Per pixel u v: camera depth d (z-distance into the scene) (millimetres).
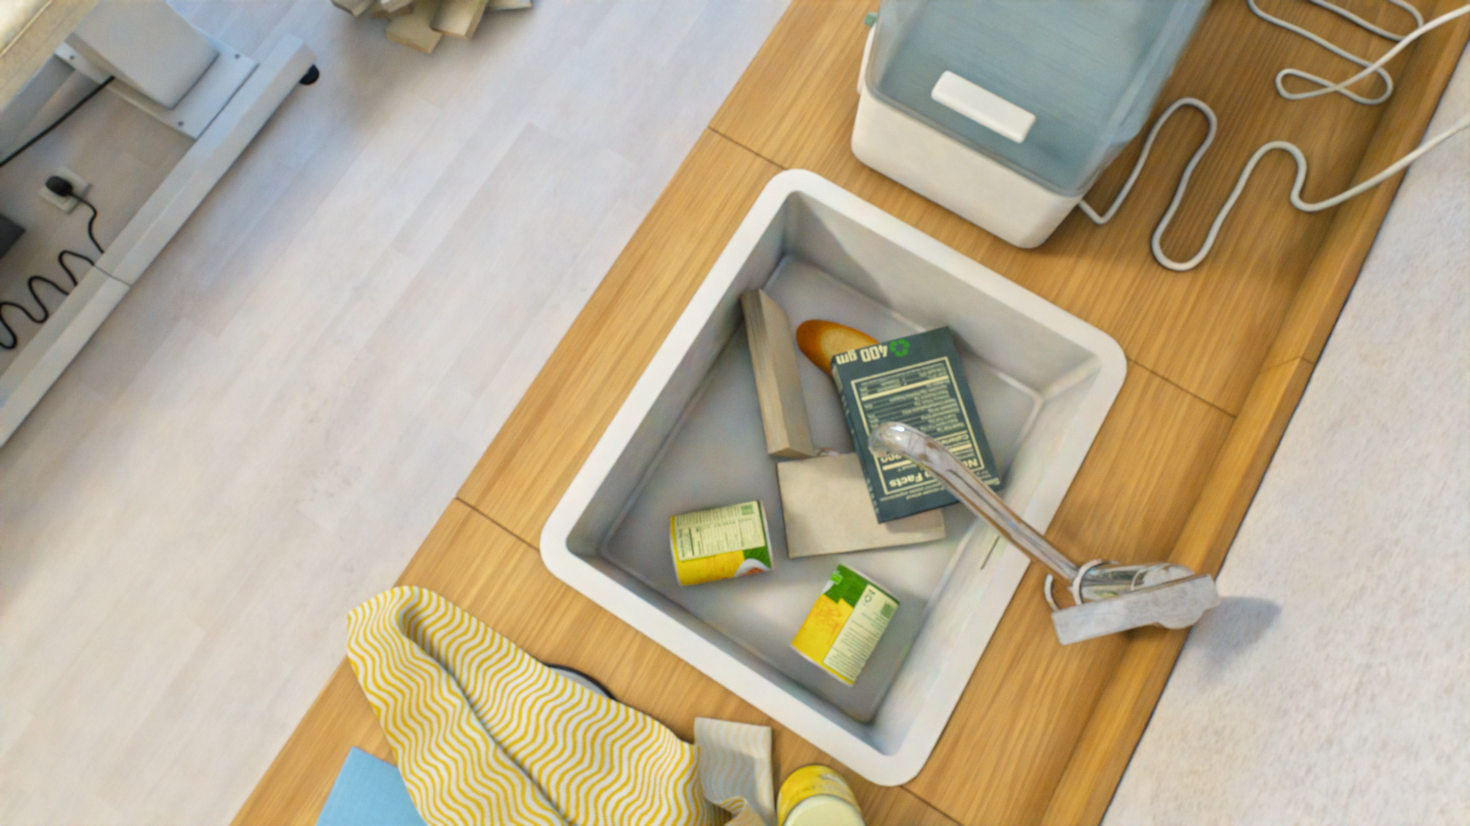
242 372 1704
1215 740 544
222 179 1805
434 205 1784
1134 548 718
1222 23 835
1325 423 632
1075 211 791
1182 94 817
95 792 1525
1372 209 723
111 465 1664
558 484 738
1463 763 370
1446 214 635
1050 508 723
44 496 1651
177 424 1681
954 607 773
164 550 1624
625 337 768
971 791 676
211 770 1530
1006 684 694
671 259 785
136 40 1587
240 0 1908
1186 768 557
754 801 671
